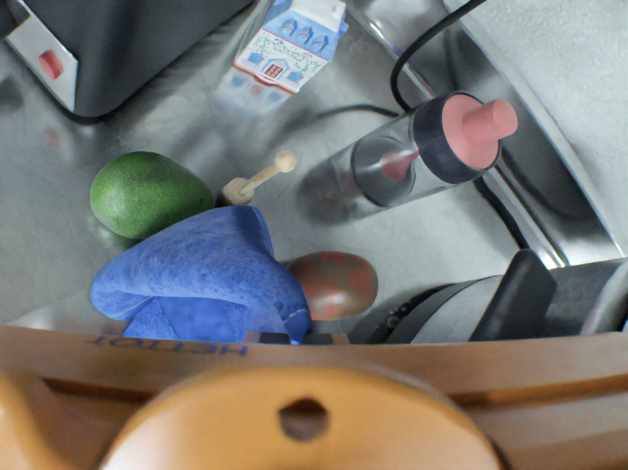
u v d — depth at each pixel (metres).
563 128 0.465
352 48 0.464
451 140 0.341
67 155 0.327
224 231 0.247
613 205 0.490
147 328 0.325
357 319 0.420
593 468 0.055
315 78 0.438
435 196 0.482
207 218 0.283
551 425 0.069
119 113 0.350
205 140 0.381
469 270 0.489
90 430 0.059
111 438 0.060
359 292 0.365
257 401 0.057
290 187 0.410
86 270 0.323
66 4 0.219
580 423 0.068
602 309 0.249
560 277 0.326
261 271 0.190
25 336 0.104
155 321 0.328
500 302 0.272
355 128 0.450
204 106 0.385
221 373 0.059
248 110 0.402
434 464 0.059
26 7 0.228
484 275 0.498
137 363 0.096
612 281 0.265
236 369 0.059
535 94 0.457
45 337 0.105
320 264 0.363
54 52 0.249
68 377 0.083
